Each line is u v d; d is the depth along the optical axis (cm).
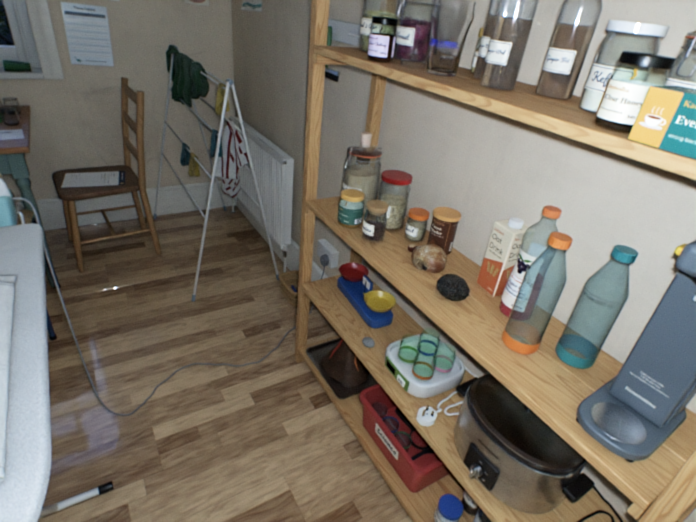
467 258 131.0
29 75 231.3
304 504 143.3
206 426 164.7
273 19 220.2
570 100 87.5
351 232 137.9
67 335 197.7
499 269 110.7
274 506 141.8
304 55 200.0
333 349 180.2
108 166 256.1
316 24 127.2
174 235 283.7
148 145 281.1
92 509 135.4
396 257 127.2
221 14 265.9
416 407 126.5
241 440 161.1
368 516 142.1
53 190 266.1
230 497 143.2
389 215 138.4
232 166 216.8
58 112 248.2
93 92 252.0
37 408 63.2
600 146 64.5
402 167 154.8
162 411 168.3
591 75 75.3
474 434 104.5
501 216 121.6
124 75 255.7
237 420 168.3
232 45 277.5
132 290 230.3
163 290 233.0
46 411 63.7
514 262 110.4
